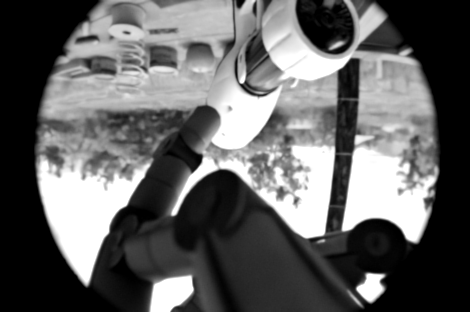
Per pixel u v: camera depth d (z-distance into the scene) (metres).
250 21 0.155
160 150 0.074
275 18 0.070
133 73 0.554
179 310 0.061
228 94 0.162
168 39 0.445
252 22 0.155
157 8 0.308
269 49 0.084
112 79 0.594
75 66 0.505
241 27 0.160
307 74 0.083
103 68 0.525
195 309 0.059
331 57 0.072
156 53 0.480
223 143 0.249
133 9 0.288
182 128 0.078
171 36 0.430
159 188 0.061
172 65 0.505
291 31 0.067
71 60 0.504
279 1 0.067
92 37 0.374
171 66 0.502
